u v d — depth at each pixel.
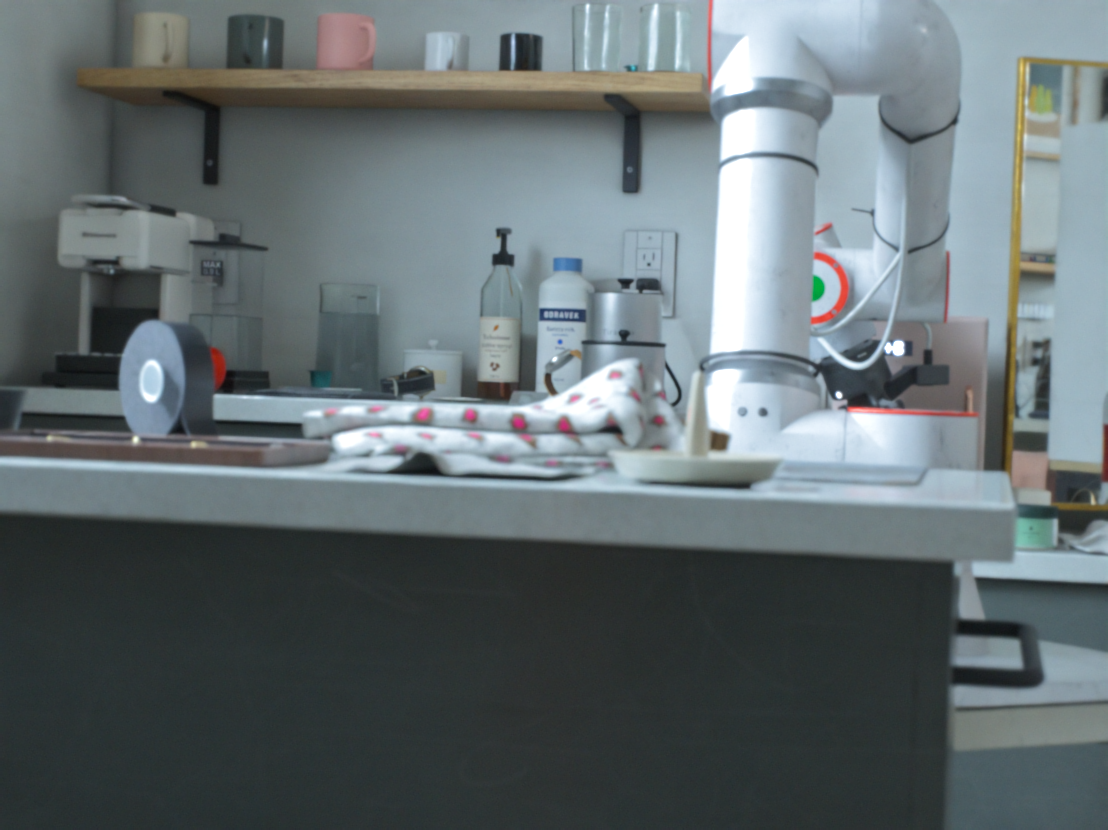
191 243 2.806
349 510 1.178
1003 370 2.867
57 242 2.934
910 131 2.109
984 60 2.866
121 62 3.102
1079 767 2.424
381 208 3.030
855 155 2.901
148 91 2.927
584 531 1.153
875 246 2.304
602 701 1.163
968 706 1.699
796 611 1.142
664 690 1.156
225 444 1.344
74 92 2.969
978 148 2.869
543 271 2.986
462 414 1.378
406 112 3.021
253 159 3.065
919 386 2.577
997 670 1.197
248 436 2.629
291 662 1.196
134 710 1.215
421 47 3.015
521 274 2.992
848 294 2.348
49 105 2.892
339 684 1.191
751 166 1.994
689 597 1.153
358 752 1.190
